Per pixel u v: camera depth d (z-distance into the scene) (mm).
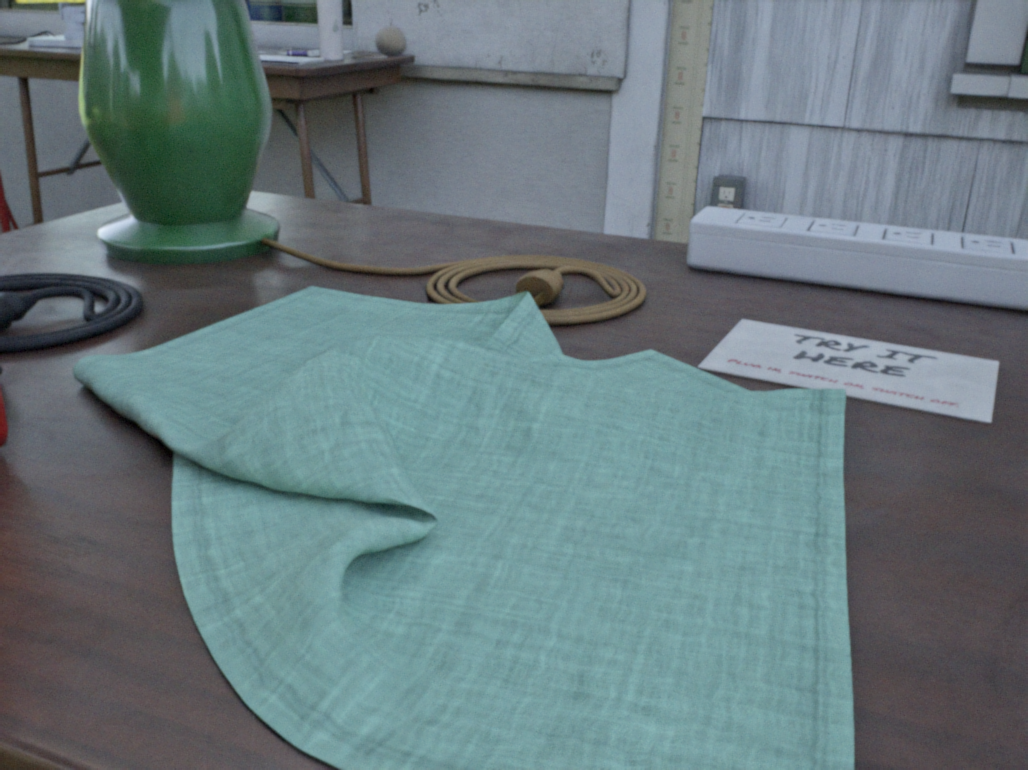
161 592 320
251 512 366
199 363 501
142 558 338
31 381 478
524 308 516
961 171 2190
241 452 377
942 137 2183
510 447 416
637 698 276
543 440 417
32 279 617
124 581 325
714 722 267
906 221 2265
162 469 398
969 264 623
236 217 710
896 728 270
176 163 653
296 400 387
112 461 403
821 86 2235
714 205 2347
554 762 252
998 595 330
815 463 412
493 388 444
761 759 255
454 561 337
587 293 636
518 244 747
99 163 2758
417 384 439
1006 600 328
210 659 289
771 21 2232
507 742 259
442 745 257
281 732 260
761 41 2253
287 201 866
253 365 496
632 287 634
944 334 578
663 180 2444
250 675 278
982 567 346
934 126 2173
